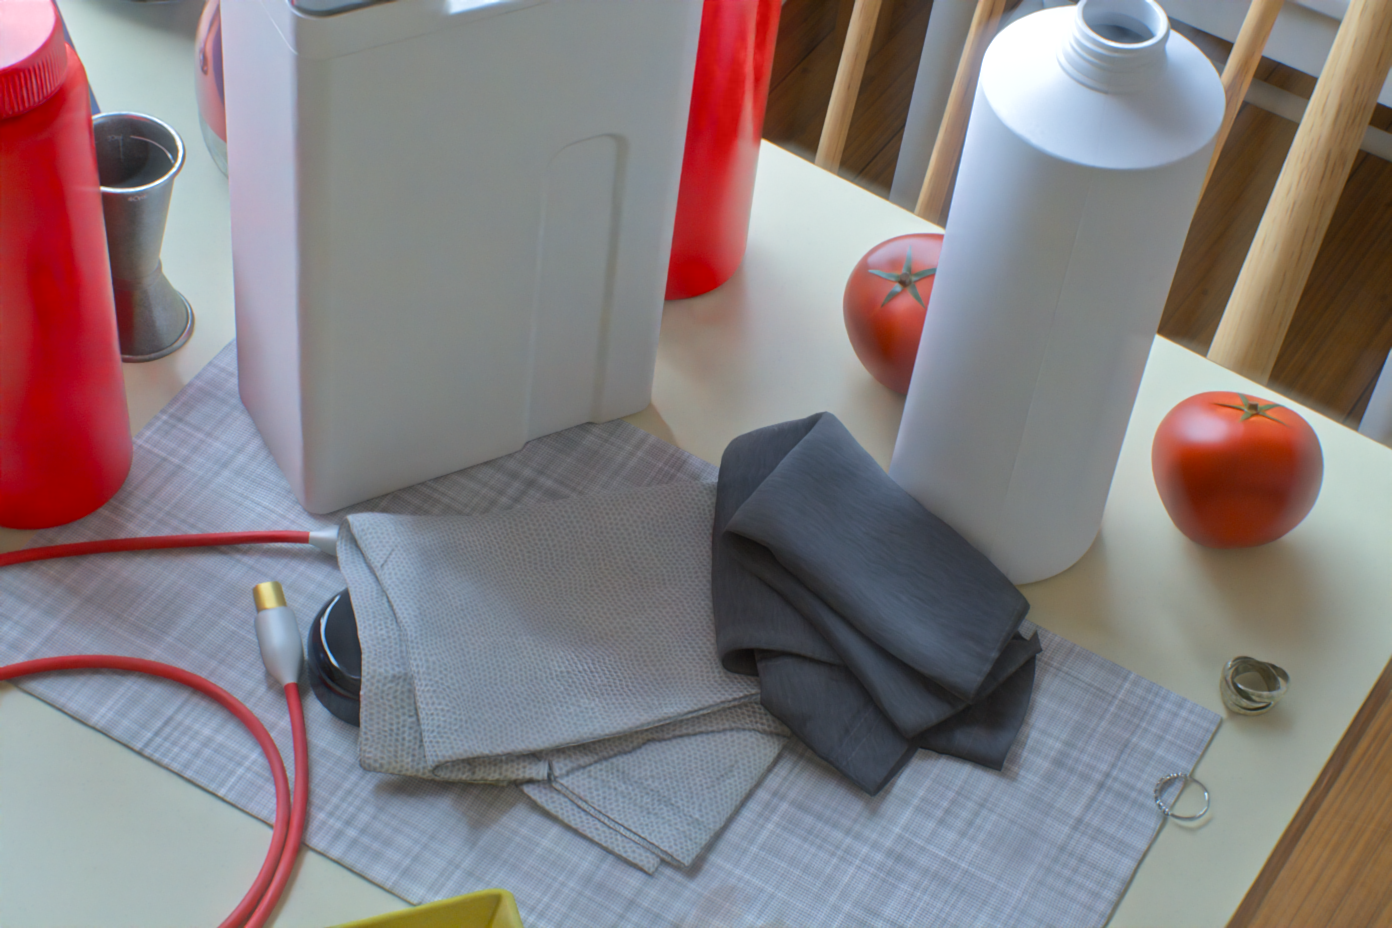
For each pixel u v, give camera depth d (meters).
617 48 0.980
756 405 1.147
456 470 1.105
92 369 1.024
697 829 1.004
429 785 1.011
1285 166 1.399
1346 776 1.992
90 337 1.014
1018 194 0.956
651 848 0.998
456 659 1.010
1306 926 1.908
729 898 0.992
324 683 1.017
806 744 1.027
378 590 1.027
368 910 0.977
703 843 1.001
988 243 0.980
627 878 0.994
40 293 0.982
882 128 2.385
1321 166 1.381
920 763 1.038
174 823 0.992
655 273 1.077
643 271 1.073
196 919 0.969
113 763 1.006
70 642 1.037
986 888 1.005
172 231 1.179
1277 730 1.066
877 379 1.144
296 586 1.063
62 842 0.983
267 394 1.080
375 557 1.027
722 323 1.176
